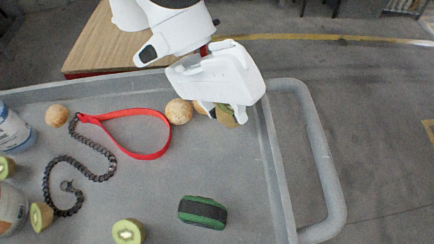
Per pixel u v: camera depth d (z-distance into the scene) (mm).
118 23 658
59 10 2233
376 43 1835
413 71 1662
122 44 626
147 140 481
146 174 443
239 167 448
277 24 1933
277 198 384
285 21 1960
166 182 434
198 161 456
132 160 458
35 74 1701
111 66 581
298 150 1316
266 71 1636
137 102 533
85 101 539
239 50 283
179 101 485
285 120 1422
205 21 315
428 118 1414
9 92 493
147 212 404
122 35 649
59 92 517
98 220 394
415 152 1280
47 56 1814
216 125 498
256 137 481
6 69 1764
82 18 2096
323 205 1146
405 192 1151
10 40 2000
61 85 498
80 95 537
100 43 635
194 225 393
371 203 1134
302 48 1769
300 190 1194
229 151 466
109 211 404
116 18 652
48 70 1717
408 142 1319
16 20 2063
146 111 506
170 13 293
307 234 338
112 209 406
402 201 1125
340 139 1346
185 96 444
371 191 1169
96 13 727
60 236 375
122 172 445
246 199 416
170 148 471
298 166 1265
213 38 1832
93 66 584
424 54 1787
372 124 1397
